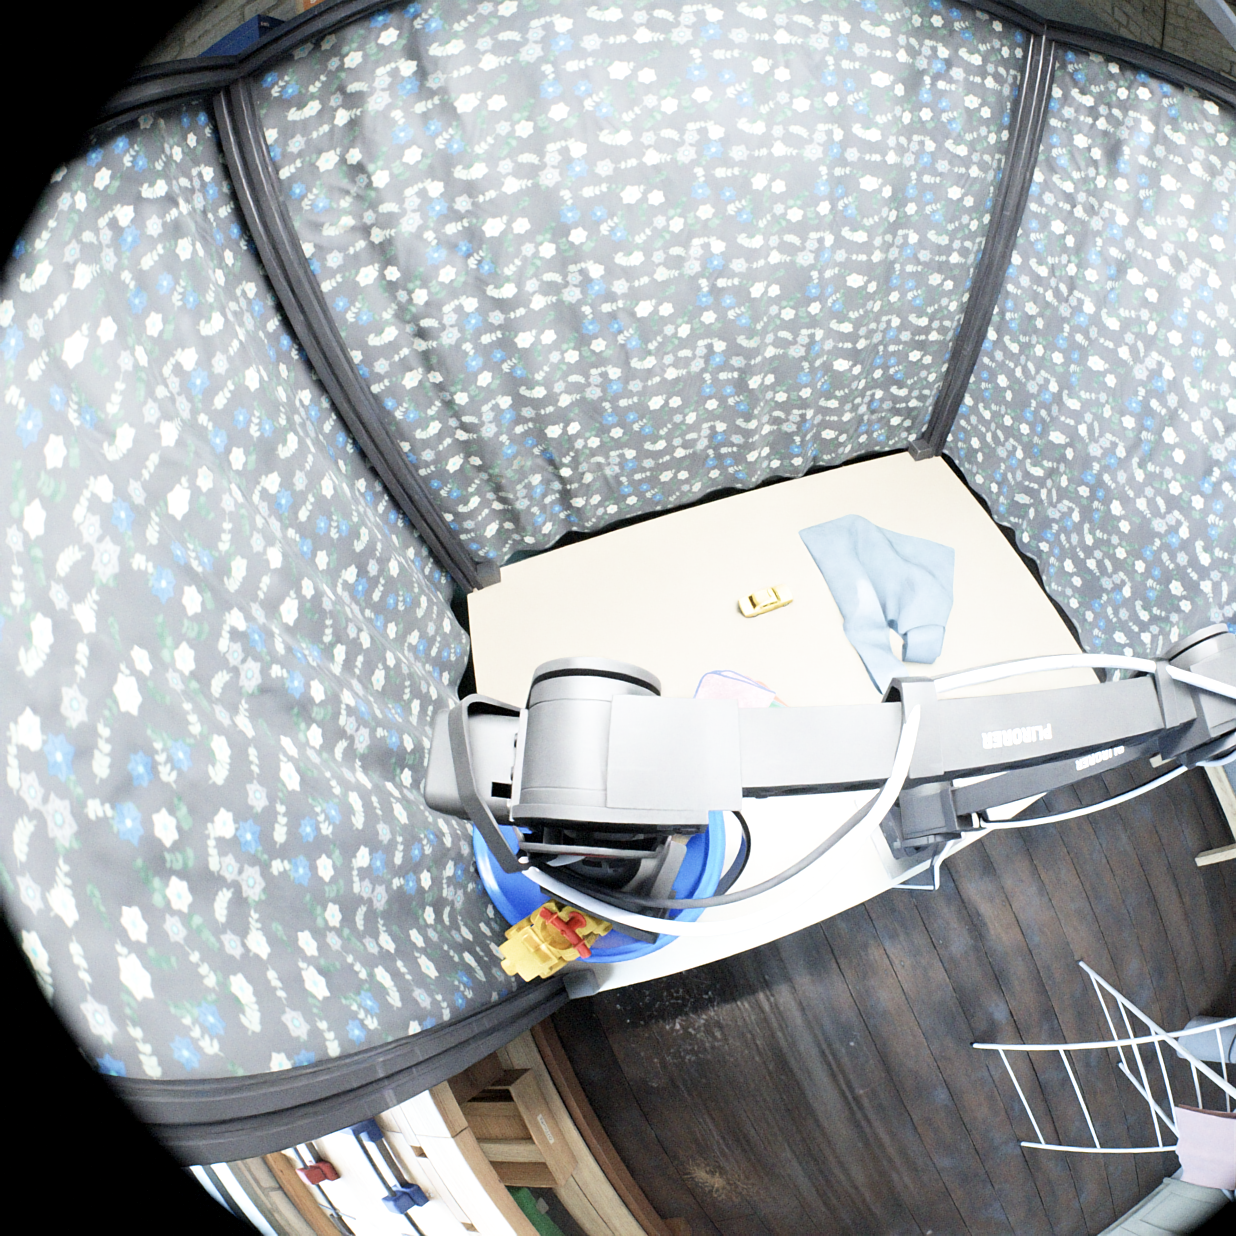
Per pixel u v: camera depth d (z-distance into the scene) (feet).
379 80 0.725
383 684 1.756
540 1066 2.716
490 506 2.769
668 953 1.923
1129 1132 1.706
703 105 1.340
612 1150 2.380
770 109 1.408
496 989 1.384
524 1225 0.764
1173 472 1.754
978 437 3.243
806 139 1.555
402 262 1.409
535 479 2.751
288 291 1.122
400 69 0.738
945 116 1.506
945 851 2.014
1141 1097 2.042
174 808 0.488
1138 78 0.704
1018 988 3.480
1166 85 0.609
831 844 0.602
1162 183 1.038
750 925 0.568
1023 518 3.109
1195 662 0.721
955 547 3.157
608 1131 2.767
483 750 0.728
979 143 1.619
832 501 3.367
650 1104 3.008
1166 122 0.779
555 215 1.569
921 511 3.325
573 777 0.530
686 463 3.066
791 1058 3.323
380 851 1.220
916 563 3.001
